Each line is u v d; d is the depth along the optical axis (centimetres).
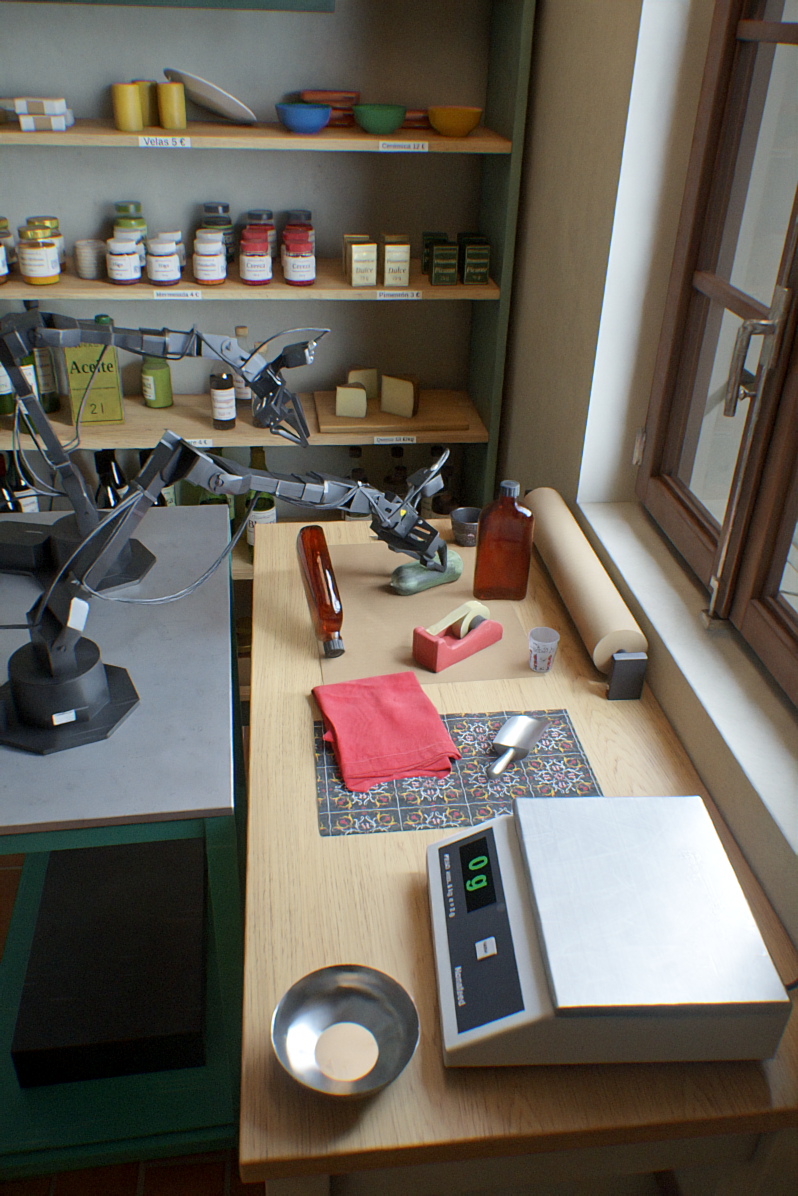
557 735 138.6
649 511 173.3
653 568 163.1
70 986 172.1
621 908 98.8
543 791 128.5
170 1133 161.8
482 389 242.7
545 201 199.8
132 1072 168.5
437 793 127.4
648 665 150.8
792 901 109.3
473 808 125.4
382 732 136.4
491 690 147.6
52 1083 166.7
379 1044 95.9
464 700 145.3
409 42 220.2
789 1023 100.1
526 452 222.5
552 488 202.1
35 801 124.8
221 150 227.0
